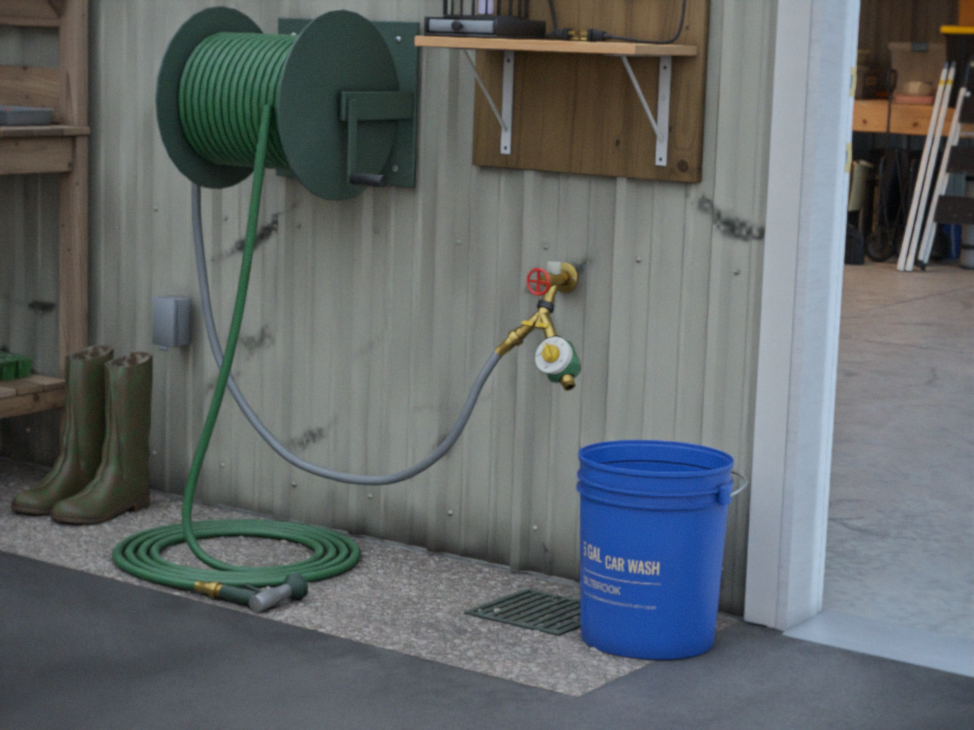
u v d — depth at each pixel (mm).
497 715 3457
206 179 4385
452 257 4392
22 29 5089
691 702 3558
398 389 4523
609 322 4180
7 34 5125
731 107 3942
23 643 3765
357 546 4470
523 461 4326
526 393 4302
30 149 4821
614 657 3798
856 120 11109
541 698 3553
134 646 3770
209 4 4692
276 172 4615
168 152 4279
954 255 11182
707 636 3837
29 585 4150
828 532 4827
